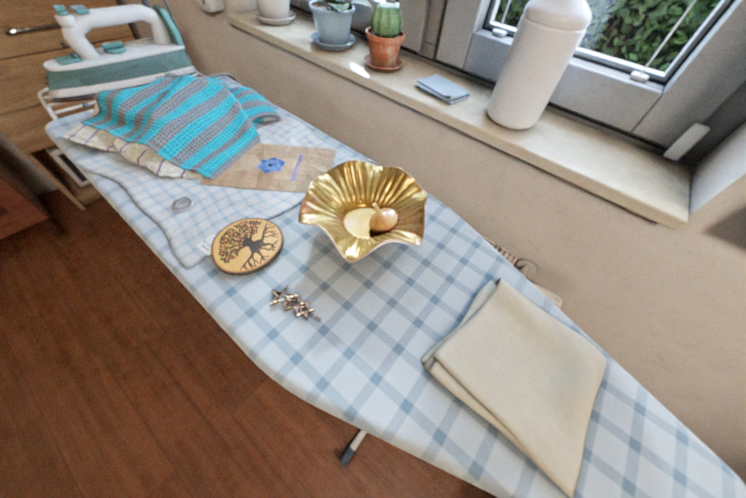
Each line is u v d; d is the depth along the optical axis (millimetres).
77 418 956
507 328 364
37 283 1233
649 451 301
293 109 881
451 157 618
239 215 451
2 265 1270
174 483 878
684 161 500
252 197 479
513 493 271
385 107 653
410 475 940
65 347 1087
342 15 629
